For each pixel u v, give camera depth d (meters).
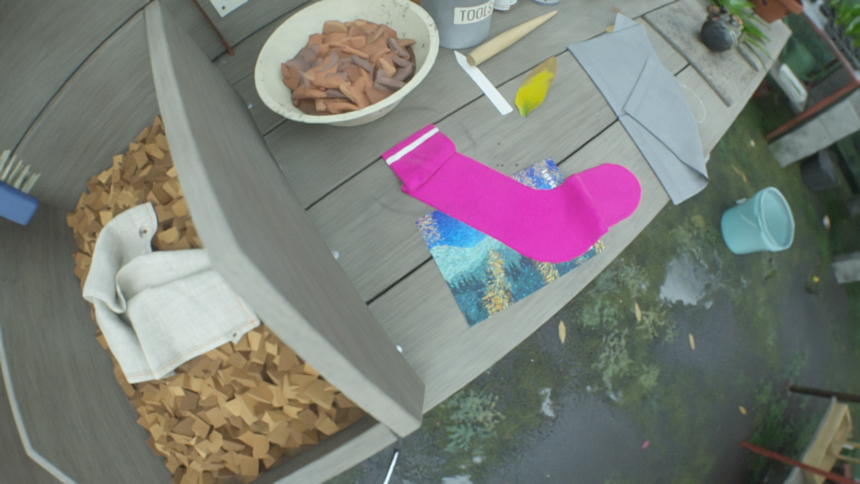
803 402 0.918
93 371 0.190
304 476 0.174
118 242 0.208
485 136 0.342
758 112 1.364
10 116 0.168
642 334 1.090
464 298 0.300
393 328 0.296
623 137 0.343
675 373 1.043
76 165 0.220
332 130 0.347
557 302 0.299
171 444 0.192
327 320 0.169
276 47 0.308
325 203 0.326
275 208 0.216
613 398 1.034
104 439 0.157
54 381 0.140
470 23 0.330
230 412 0.210
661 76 0.350
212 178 0.134
